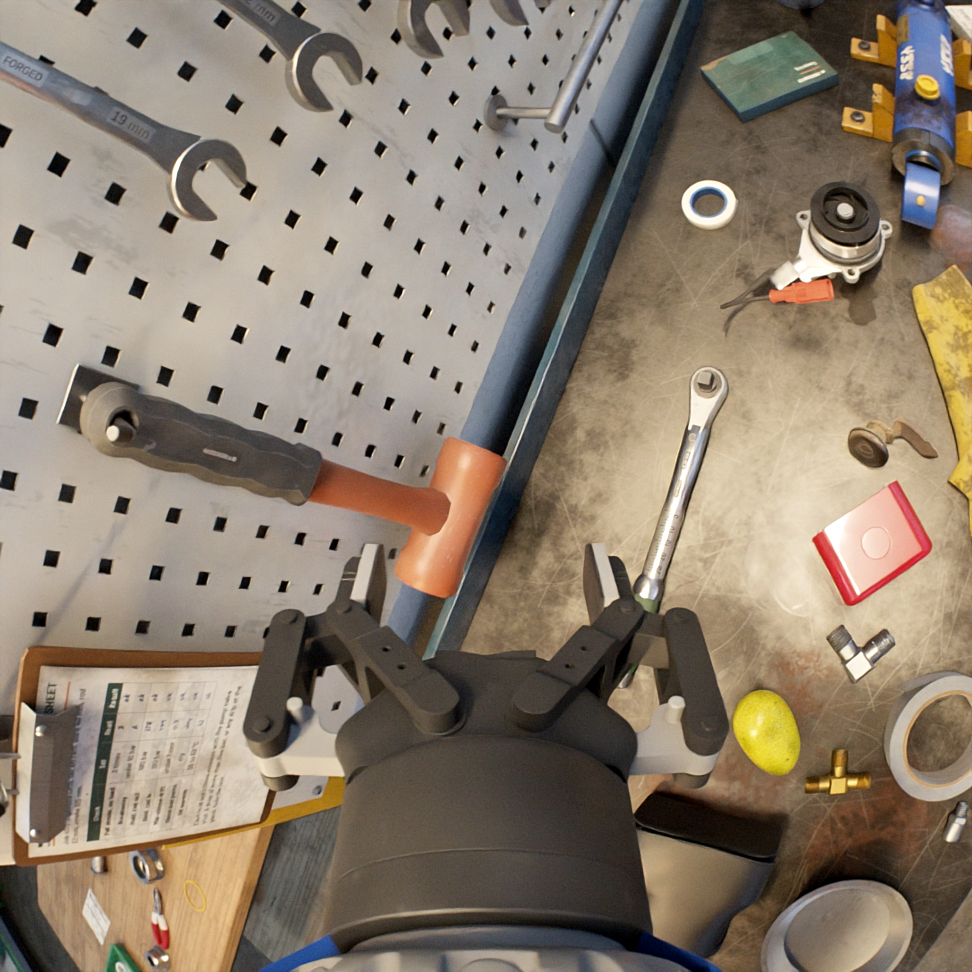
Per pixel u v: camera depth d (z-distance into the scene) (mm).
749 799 498
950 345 469
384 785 127
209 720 373
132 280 280
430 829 112
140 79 233
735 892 403
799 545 525
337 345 419
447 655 194
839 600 444
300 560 457
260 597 433
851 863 432
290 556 447
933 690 402
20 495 261
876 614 478
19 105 187
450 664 189
